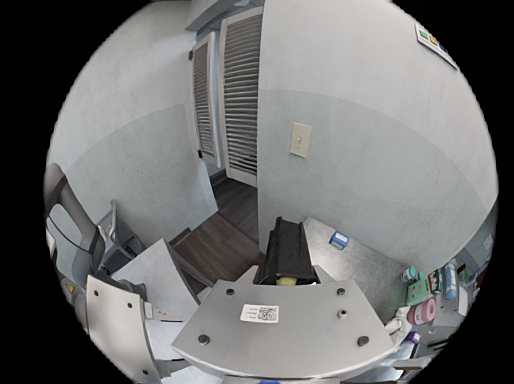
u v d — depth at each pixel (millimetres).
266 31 214
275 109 414
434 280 133
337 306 55
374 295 283
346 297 61
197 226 1460
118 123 361
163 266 327
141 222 796
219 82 498
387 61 115
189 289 312
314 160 441
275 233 149
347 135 325
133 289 182
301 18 133
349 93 249
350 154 351
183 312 234
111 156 408
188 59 502
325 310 55
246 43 323
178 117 763
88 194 276
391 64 113
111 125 316
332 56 200
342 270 374
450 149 98
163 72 430
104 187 412
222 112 613
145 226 843
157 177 832
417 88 102
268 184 651
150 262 321
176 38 278
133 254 576
